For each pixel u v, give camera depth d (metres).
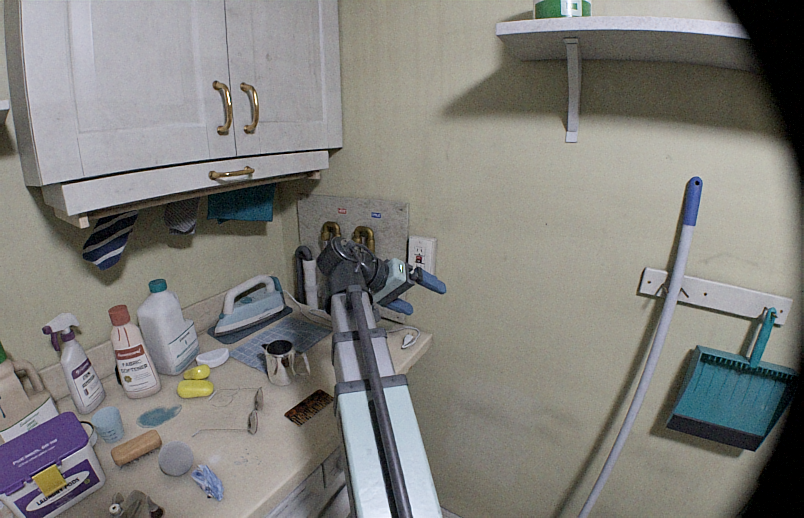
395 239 1.025
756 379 0.494
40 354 0.752
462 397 1.058
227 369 0.929
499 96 0.735
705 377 0.571
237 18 0.674
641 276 0.652
